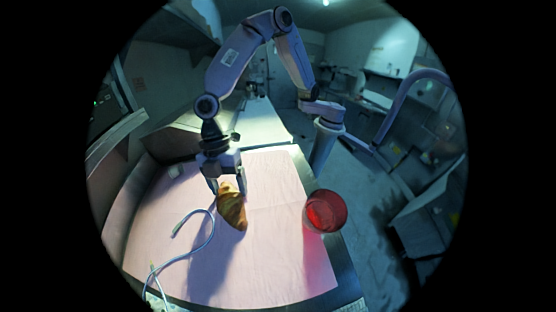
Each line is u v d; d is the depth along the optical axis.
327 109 0.382
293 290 0.118
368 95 1.517
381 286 0.349
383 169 1.470
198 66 0.691
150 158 0.296
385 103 1.213
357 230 0.853
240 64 0.137
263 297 0.107
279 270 0.149
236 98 0.835
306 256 0.167
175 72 0.420
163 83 0.346
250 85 0.953
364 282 0.448
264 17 0.098
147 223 0.165
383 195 1.107
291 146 0.431
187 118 0.341
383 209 0.961
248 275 0.139
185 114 0.351
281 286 0.125
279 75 2.621
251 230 0.209
